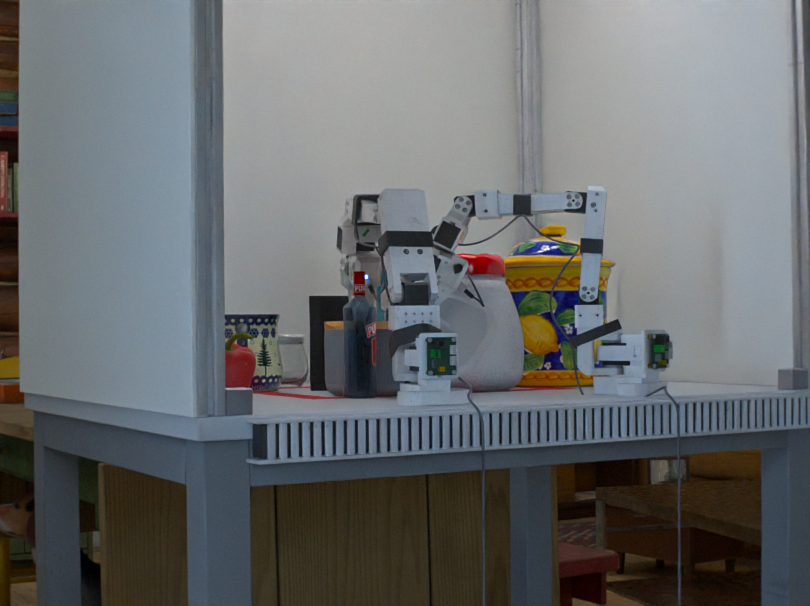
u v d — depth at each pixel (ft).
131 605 6.915
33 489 11.649
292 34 6.920
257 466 4.520
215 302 4.420
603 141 7.091
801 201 5.778
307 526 7.436
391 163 7.196
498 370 5.841
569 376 6.175
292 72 6.918
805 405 5.592
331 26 7.030
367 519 7.623
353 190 7.083
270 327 6.041
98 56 5.202
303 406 4.928
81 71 5.389
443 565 7.857
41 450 6.095
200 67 4.402
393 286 5.165
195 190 4.394
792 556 5.729
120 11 4.980
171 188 4.523
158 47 4.632
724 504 11.692
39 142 5.916
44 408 5.928
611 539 16.259
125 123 4.926
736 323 6.260
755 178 6.148
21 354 6.181
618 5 6.973
